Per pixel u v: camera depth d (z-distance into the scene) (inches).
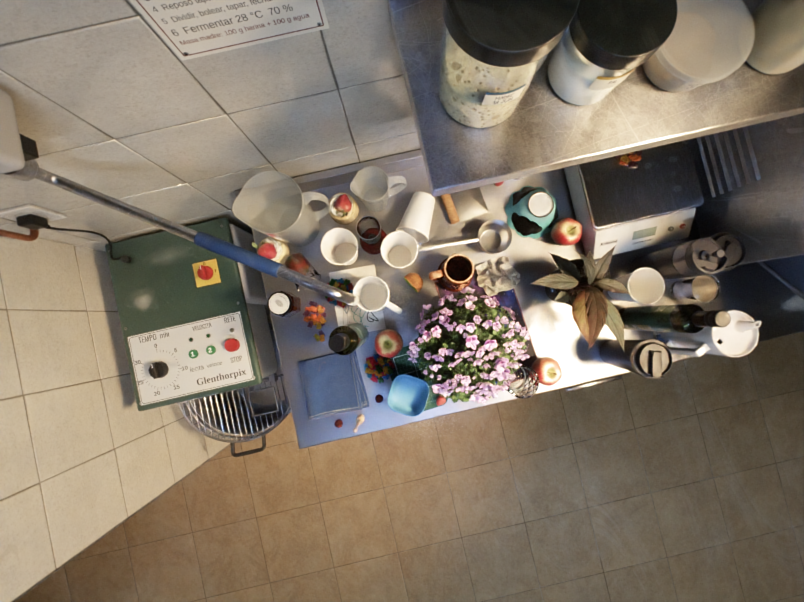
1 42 16.10
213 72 20.50
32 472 30.84
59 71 18.20
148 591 69.77
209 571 69.93
